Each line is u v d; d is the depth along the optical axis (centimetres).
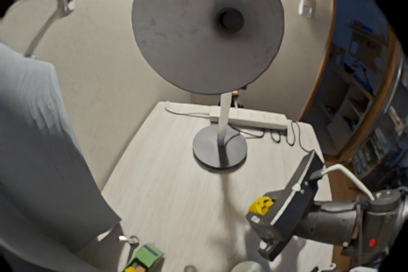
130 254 19.3
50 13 6.7
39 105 6.8
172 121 44.2
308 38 45.8
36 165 7.0
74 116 20.4
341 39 105.3
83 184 12.3
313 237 9.5
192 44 15.3
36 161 6.9
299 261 15.1
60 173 9.5
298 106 78.7
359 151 74.6
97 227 18.3
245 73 11.4
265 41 9.6
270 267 16.1
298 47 52.4
